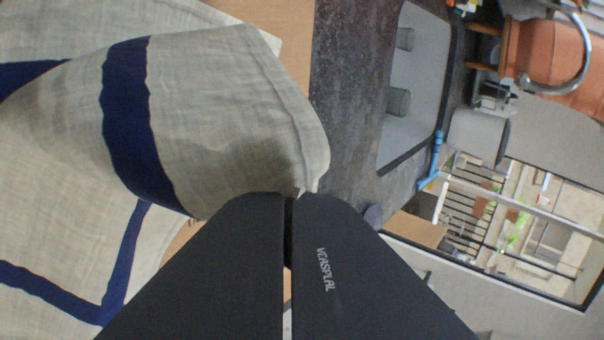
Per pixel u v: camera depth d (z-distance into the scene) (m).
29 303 0.144
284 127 0.106
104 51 0.124
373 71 0.447
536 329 1.743
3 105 0.099
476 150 0.957
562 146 1.466
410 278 0.067
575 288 2.767
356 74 0.411
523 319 1.797
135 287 0.195
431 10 0.587
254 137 0.105
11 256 0.130
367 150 0.512
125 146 0.101
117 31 0.153
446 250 2.300
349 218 0.087
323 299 0.061
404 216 2.672
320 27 0.322
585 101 0.684
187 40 0.144
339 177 0.461
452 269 2.054
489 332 1.971
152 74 0.117
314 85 0.346
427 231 2.486
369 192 0.576
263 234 0.080
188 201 0.104
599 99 0.643
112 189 0.152
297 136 0.104
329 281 0.066
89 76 0.109
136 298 0.058
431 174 0.888
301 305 0.060
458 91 0.993
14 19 0.102
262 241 0.077
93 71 0.111
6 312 0.131
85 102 0.102
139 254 0.193
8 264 0.129
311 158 0.100
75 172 0.137
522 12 0.954
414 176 0.806
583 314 1.516
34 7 0.110
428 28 0.849
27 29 0.111
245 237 0.078
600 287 1.434
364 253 0.075
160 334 0.051
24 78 0.120
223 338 0.052
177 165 0.102
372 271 0.069
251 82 0.122
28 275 0.140
